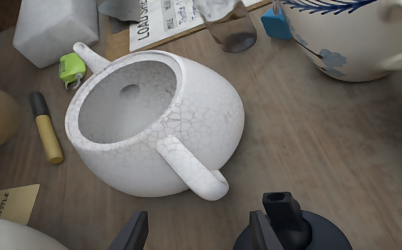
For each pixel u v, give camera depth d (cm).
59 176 31.2
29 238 20.4
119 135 29.2
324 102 24.6
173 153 18.0
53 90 40.8
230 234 21.6
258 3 34.5
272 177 22.7
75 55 41.4
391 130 21.4
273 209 15.0
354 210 19.5
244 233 16.8
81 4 44.6
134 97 30.0
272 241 9.6
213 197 17.1
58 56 43.8
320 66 23.4
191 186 16.8
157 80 29.3
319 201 20.6
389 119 21.9
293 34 21.9
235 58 31.3
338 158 21.7
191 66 21.6
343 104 23.9
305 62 27.6
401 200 18.8
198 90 20.3
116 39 41.6
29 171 33.4
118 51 39.7
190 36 36.2
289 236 15.6
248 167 23.9
